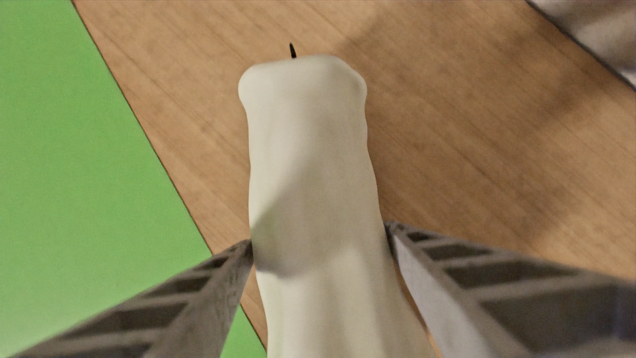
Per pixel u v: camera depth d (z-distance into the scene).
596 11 0.125
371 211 0.088
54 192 0.125
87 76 0.131
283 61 0.089
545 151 0.129
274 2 0.136
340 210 0.082
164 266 0.122
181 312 0.055
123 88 0.131
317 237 0.079
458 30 0.135
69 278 0.121
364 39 0.134
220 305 0.066
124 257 0.122
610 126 0.131
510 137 0.130
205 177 0.127
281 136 0.084
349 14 0.136
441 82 0.132
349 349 0.074
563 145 0.130
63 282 0.121
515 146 0.129
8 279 0.121
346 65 0.096
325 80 0.091
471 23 0.136
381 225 0.091
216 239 0.124
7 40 0.132
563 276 0.052
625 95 0.132
